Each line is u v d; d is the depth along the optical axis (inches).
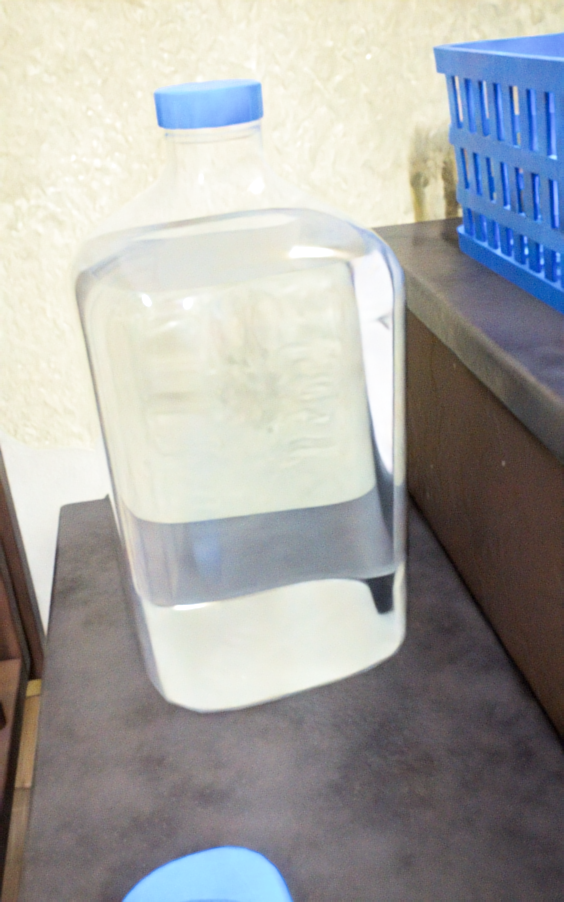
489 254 20.97
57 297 25.49
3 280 25.05
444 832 16.17
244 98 16.14
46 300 25.48
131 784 17.74
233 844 16.30
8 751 24.05
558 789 16.82
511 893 14.99
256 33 23.29
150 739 18.79
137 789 17.62
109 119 23.65
